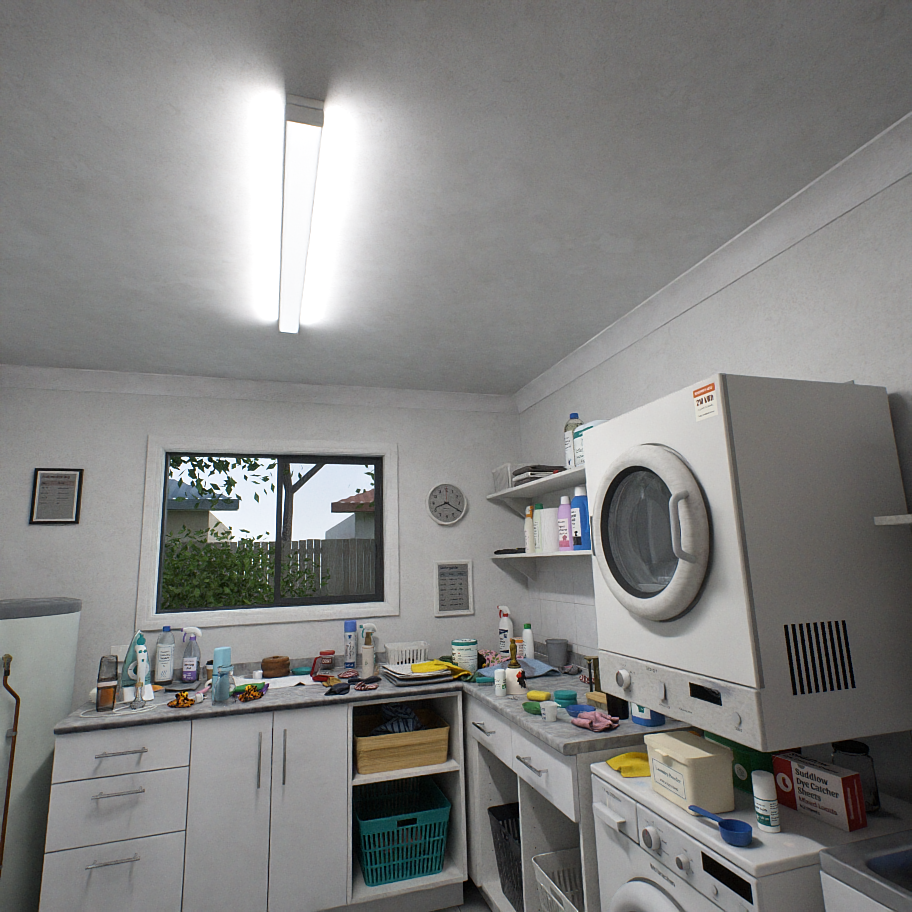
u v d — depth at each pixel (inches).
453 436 137.62
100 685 88.84
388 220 67.12
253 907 85.79
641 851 56.18
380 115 51.44
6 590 105.87
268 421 125.31
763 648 46.97
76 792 81.98
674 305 87.74
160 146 54.45
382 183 60.58
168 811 84.79
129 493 114.71
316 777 91.40
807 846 45.89
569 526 106.75
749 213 68.14
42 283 79.43
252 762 89.12
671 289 85.72
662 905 51.30
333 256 74.57
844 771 50.06
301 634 119.44
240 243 70.97
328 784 91.73
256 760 89.34
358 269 78.04
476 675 101.20
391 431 133.23
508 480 139.81
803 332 67.23
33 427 111.87
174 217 65.40
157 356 107.60
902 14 43.63
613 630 65.30
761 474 50.22
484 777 96.93
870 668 49.86
